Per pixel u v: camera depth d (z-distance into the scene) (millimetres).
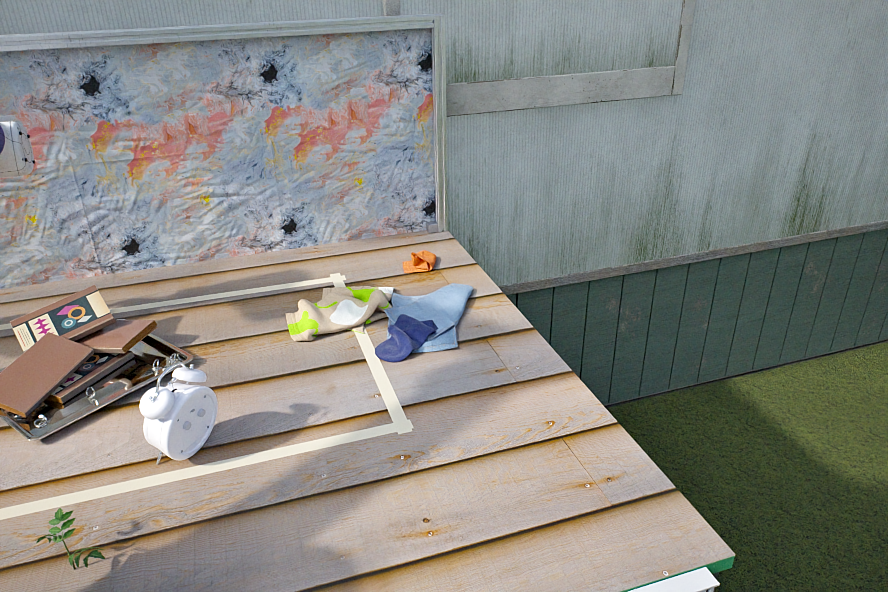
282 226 1886
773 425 2625
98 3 1582
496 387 1319
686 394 2810
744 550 2097
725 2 2102
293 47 1691
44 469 1132
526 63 1951
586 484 1083
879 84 2444
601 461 1130
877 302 2996
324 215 1910
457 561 953
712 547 968
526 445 1168
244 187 1806
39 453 1168
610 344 2591
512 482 1089
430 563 951
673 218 2411
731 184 2428
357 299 1591
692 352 2757
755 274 2676
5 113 1560
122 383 1346
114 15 1603
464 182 2086
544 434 1193
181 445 1118
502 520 1019
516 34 1904
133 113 1643
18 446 1185
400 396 1298
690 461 2454
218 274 1783
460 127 2003
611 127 2167
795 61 2283
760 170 2442
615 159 2225
